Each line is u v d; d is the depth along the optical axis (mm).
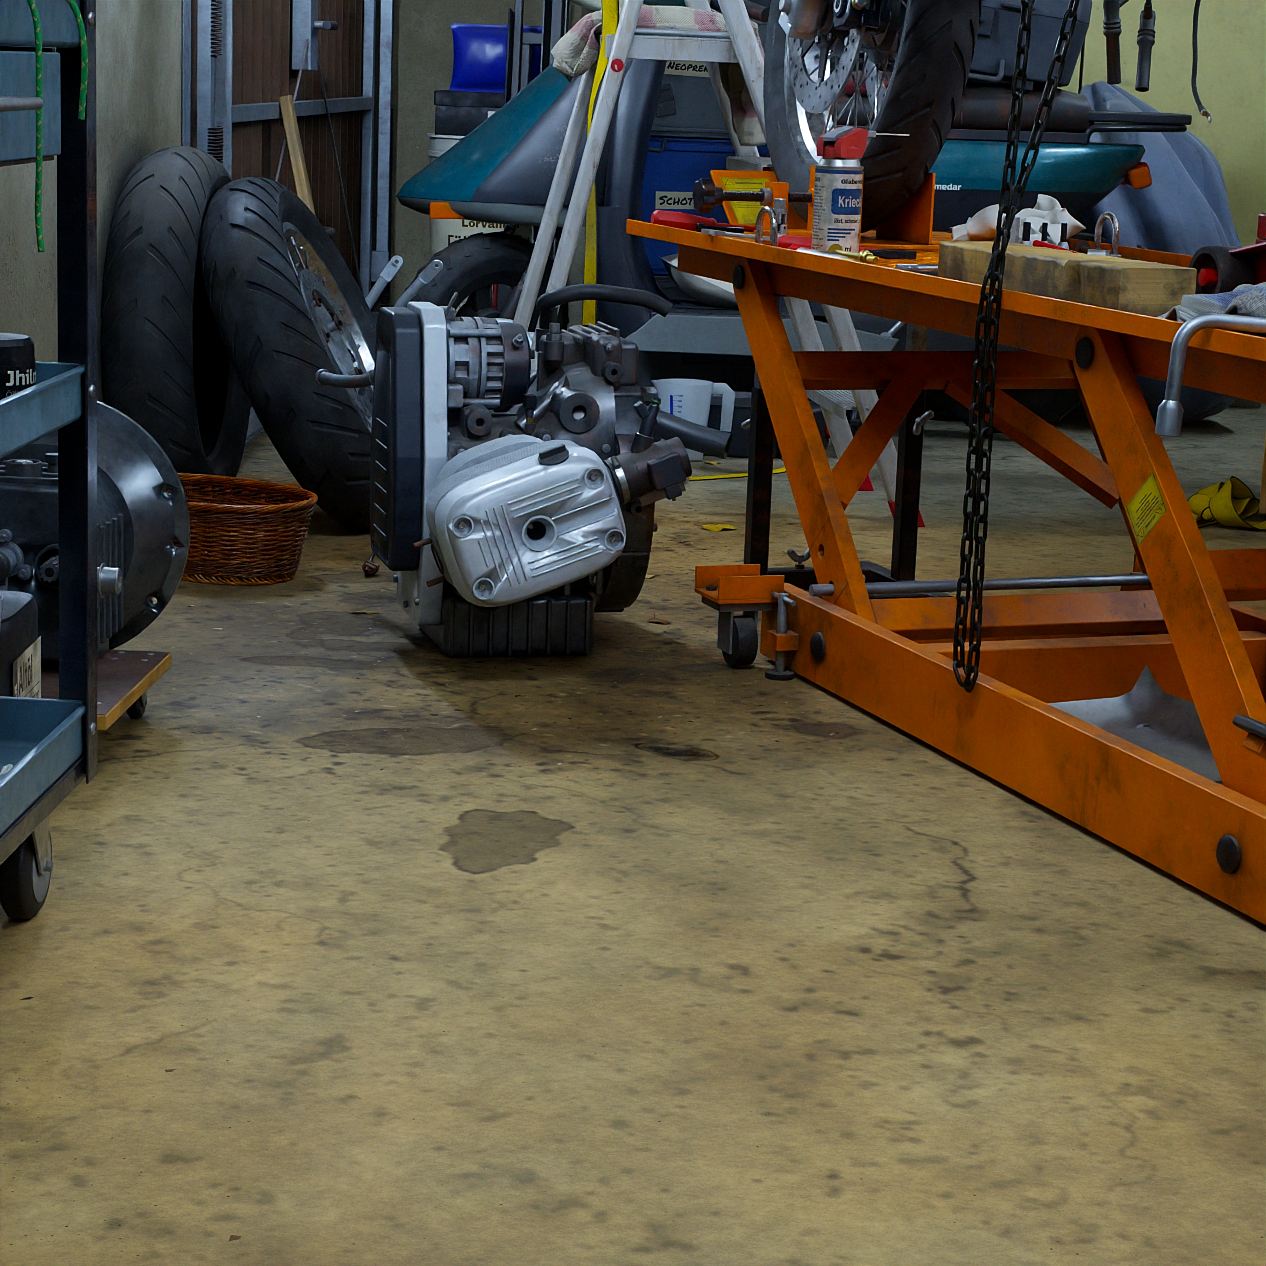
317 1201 1984
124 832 2895
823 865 2871
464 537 3508
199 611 4045
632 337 6089
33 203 4096
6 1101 2150
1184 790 2825
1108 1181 2075
